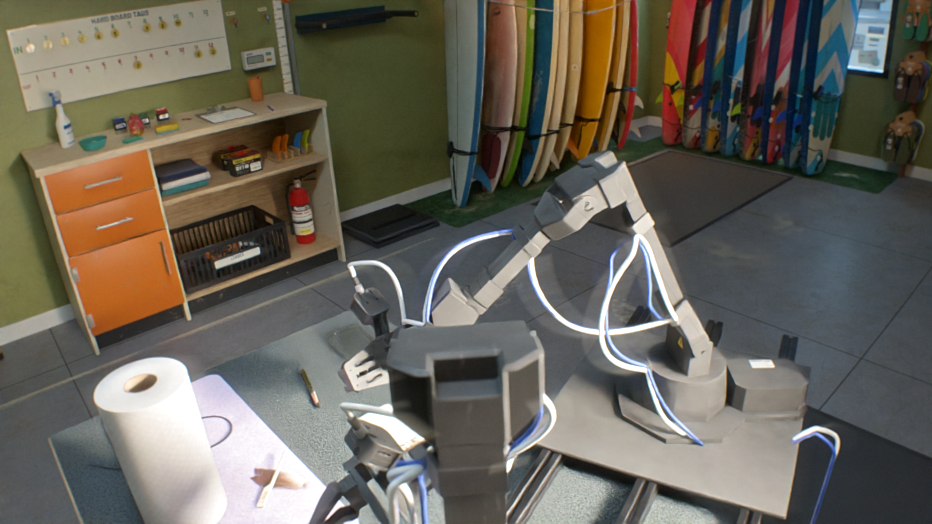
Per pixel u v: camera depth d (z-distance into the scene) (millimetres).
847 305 2849
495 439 391
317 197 3621
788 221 3781
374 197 4260
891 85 4324
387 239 3820
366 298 982
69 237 2611
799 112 4427
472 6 3672
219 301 3247
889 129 4142
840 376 2375
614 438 962
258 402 1156
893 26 4175
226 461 1009
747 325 2766
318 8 3609
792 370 990
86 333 2911
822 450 2017
